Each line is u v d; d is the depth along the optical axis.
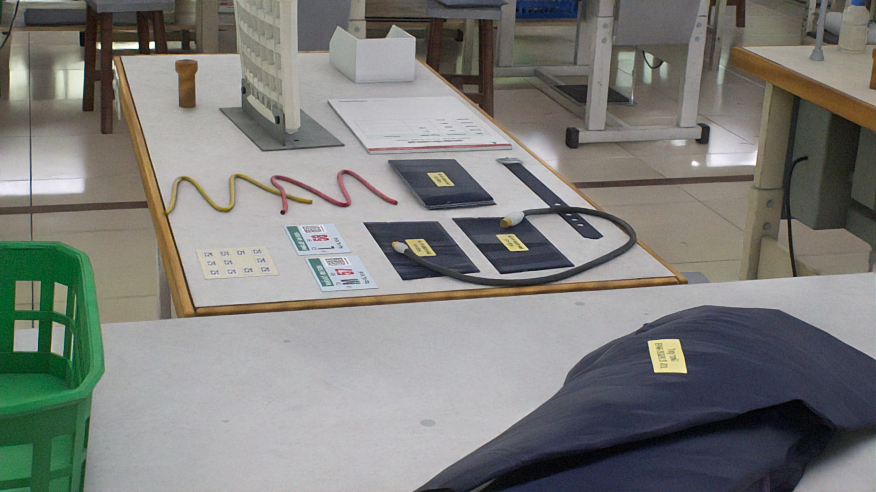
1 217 3.838
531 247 1.572
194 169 1.805
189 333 1.306
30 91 5.198
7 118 4.823
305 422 1.144
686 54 4.787
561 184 1.815
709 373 1.061
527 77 5.805
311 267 1.483
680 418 1.005
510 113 5.208
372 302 1.407
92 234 3.740
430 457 1.097
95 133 4.691
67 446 1.082
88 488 1.029
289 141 1.942
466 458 1.001
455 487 0.928
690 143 4.913
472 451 1.110
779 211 2.857
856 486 1.084
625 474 0.953
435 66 4.814
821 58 2.658
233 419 1.144
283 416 1.153
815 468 1.109
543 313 1.392
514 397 1.207
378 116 2.087
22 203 3.960
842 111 2.397
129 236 3.738
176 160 1.840
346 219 1.641
